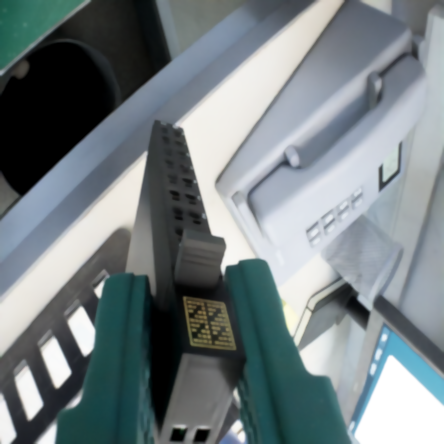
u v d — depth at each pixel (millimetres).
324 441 53
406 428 612
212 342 67
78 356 218
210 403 70
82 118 838
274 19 306
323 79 310
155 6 902
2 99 831
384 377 582
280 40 299
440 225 543
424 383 487
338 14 330
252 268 88
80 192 249
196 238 75
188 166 122
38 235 238
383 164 402
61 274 244
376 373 600
